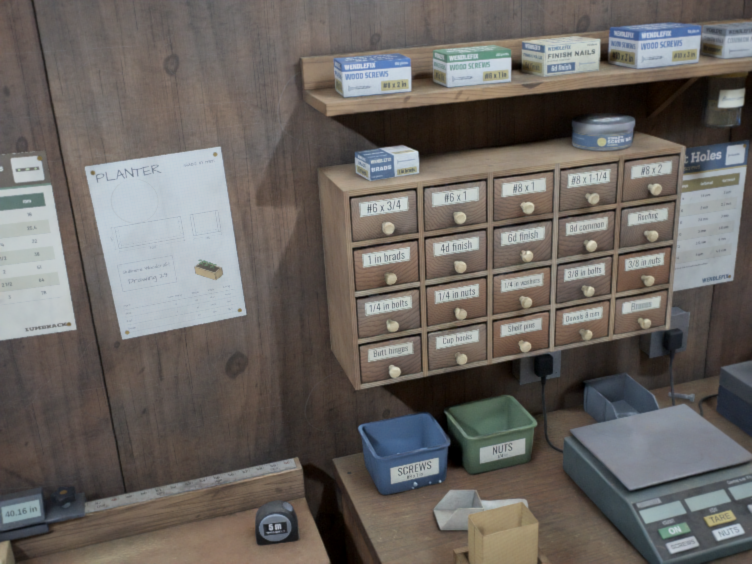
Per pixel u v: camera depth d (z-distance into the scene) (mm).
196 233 1379
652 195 1425
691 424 1494
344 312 1372
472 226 1342
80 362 1397
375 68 1246
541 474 1527
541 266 1432
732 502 1340
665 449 1426
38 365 1377
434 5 1369
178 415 1483
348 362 1402
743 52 1428
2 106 1229
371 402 1593
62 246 1323
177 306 1412
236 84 1318
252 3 1284
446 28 1388
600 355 1719
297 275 1459
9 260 1305
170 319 1417
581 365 1713
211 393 1488
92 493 1485
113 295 1373
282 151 1376
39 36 1223
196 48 1282
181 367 1454
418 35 1378
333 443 1599
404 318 1363
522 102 1474
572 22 1451
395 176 1316
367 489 1511
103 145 1290
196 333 1440
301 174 1399
